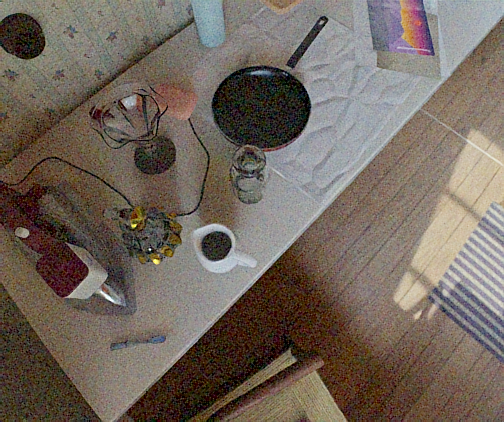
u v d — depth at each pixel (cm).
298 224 57.0
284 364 91.2
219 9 61.4
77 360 49.8
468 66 174.7
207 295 53.2
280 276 138.0
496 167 154.6
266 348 128.9
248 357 127.8
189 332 51.3
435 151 157.2
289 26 71.5
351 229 144.6
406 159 155.7
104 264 50.0
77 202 56.7
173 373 125.7
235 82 65.5
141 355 50.2
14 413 79.0
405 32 71.3
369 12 73.2
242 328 131.8
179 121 63.7
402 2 74.5
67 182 59.6
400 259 140.2
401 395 122.7
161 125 63.4
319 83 66.5
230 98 64.6
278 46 69.6
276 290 136.2
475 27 72.5
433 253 141.0
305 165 60.5
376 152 62.9
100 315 52.1
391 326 131.3
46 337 50.8
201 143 61.8
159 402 122.2
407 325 131.3
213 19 62.4
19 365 95.3
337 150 61.5
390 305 134.0
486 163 155.2
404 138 159.4
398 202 148.6
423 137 159.6
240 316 132.8
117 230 56.7
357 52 69.1
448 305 133.1
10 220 41.9
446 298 134.1
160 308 52.5
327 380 124.9
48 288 53.4
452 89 169.3
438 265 139.2
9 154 63.1
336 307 133.9
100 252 51.2
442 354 127.5
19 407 82.1
